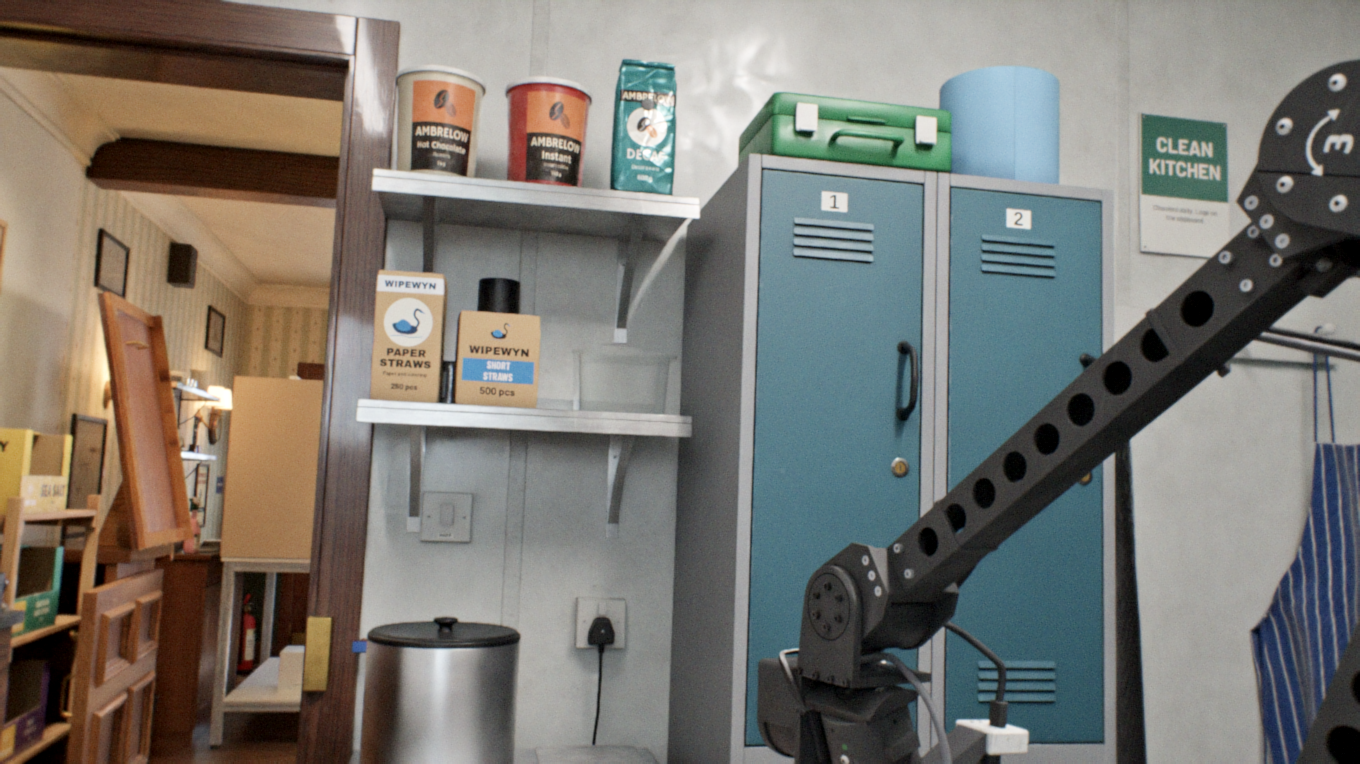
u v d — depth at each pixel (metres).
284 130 4.369
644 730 1.957
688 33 2.101
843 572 0.694
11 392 3.871
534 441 1.967
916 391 1.571
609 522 1.973
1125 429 0.569
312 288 7.855
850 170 1.630
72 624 3.476
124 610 3.547
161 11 1.893
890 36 2.186
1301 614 2.167
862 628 0.683
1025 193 1.686
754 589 1.540
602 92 2.055
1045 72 1.755
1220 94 2.327
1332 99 0.446
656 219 1.881
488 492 1.943
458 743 1.546
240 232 6.204
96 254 4.659
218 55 1.949
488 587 1.927
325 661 1.819
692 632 1.791
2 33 1.881
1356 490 2.112
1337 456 2.158
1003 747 0.742
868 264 1.622
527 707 1.920
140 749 4.019
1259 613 2.226
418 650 1.549
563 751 1.774
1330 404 2.218
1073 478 0.602
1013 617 1.614
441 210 1.874
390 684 1.556
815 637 0.710
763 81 2.122
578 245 2.018
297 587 7.734
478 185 1.711
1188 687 2.179
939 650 1.586
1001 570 1.617
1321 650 2.124
